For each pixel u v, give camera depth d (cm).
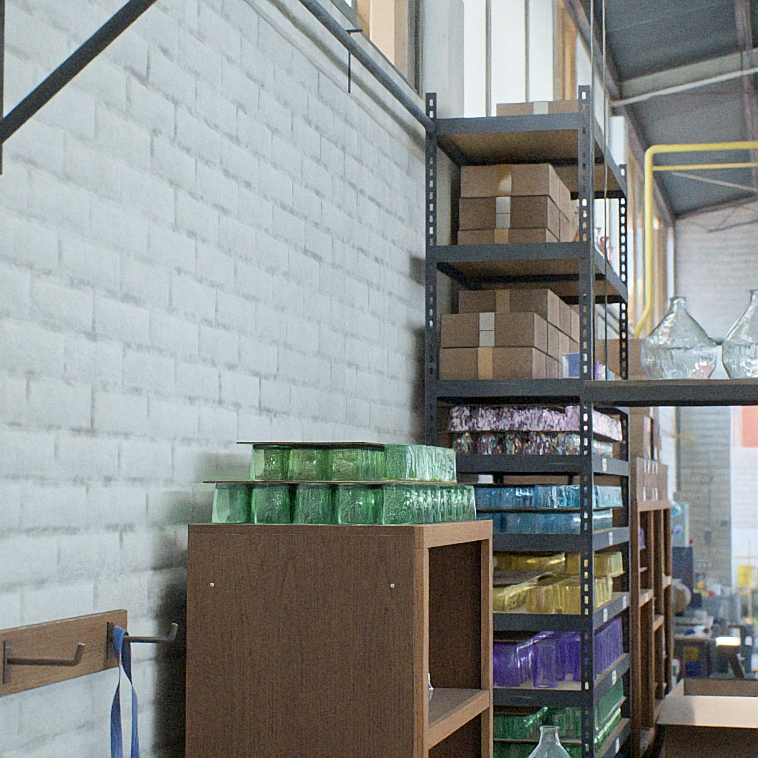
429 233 570.5
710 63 1308.6
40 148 288.9
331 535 329.6
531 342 566.9
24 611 281.8
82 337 306.7
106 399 315.8
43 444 288.8
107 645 308.4
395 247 553.7
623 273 693.3
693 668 1519.2
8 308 277.1
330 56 474.3
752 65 1247.6
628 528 682.0
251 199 404.1
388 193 544.2
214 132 378.1
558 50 1210.7
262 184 412.4
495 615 557.8
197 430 364.6
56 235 294.8
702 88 1405.4
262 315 410.8
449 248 568.9
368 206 517.6
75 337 303.5
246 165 399.9
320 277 464.5
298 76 445.6
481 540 397.6
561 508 587.6
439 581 401.6
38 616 286.1
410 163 577.2
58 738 294.5
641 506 742.0
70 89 302.2
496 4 800.3
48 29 292.9
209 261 373.8
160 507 342.3
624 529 665.1
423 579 325.1
